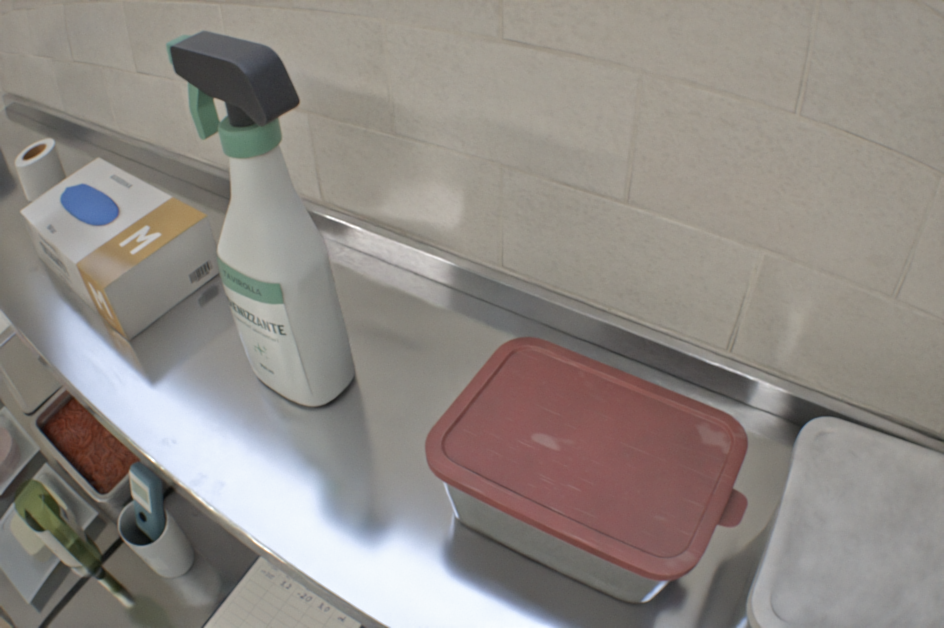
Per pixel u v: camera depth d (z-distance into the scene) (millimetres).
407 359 534
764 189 394
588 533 331
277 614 922
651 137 419
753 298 447
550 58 424
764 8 324
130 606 903
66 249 552
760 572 286
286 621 913
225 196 720
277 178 385
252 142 360
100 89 785
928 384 393
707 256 449
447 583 389
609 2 376
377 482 447
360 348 544
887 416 432
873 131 327
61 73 834
